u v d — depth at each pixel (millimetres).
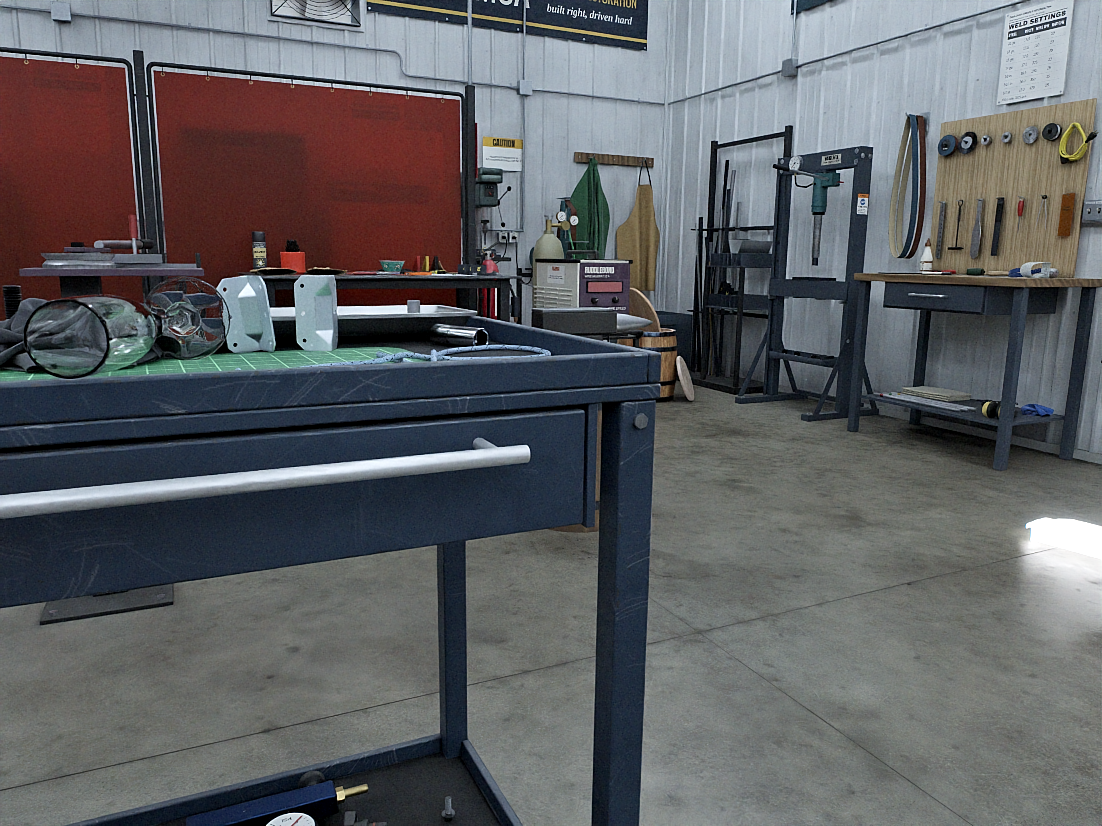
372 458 517
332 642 1989
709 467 3722
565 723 1655
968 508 3142
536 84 6413
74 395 437
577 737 1606
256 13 5451
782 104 5690
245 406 477
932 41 4552
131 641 1976
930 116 4582
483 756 1541
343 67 5760
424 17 5921
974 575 2465
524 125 6390
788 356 5180
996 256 4247
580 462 586
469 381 537
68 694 1731
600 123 6718
